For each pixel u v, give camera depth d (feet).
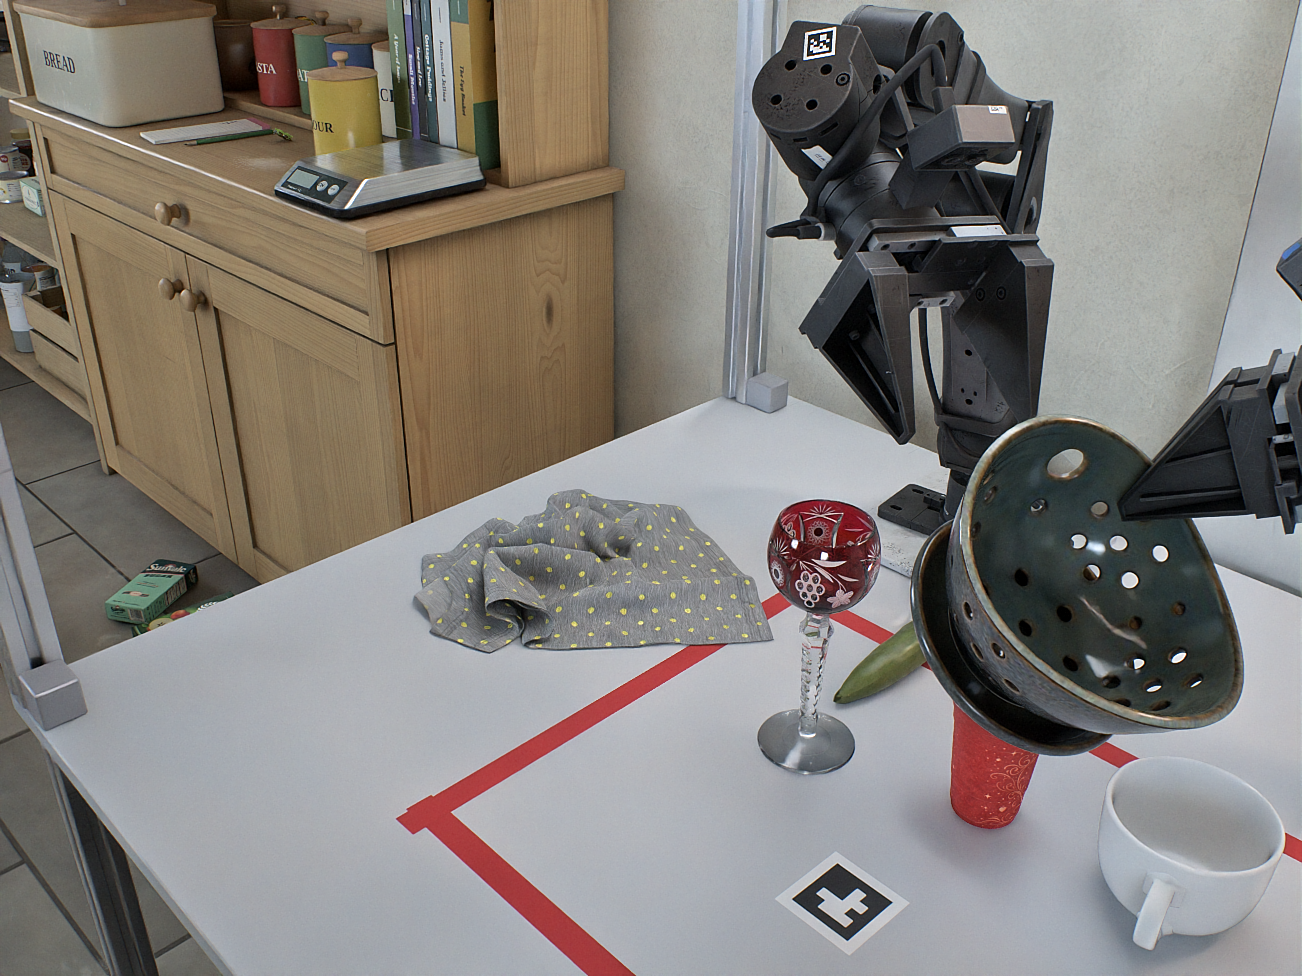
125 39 6.737
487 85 5.674
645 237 6.264
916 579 2.205
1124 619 2.281
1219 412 2.116
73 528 8.710
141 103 6.926
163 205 6.527
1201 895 2.485
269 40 6.962
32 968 5.319
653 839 2.881
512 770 3.086
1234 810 2.724
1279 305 3.679
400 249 5.405
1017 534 2.310
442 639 3.584
